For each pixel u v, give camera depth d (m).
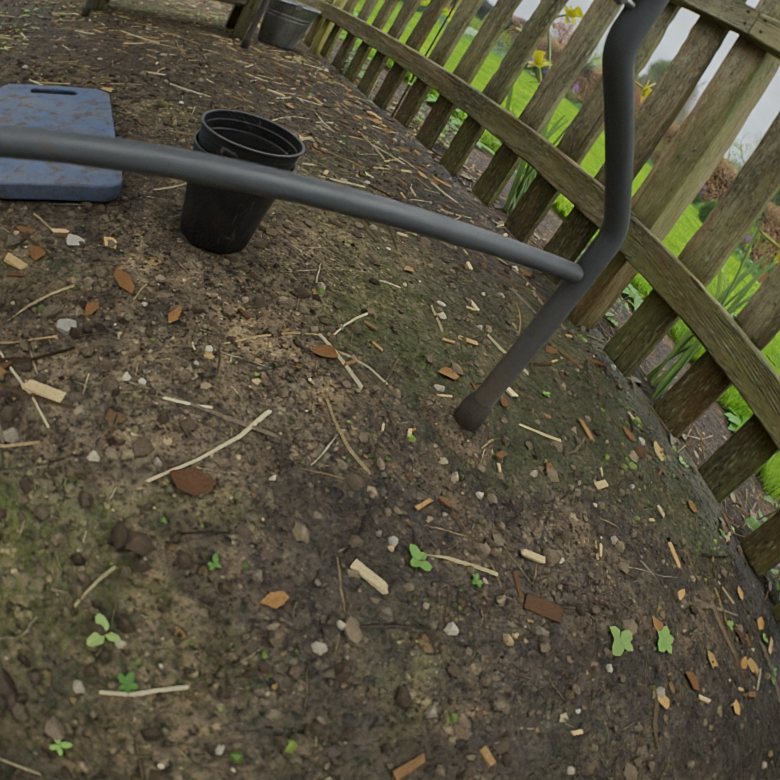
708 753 0.373
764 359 0.642
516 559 0.482
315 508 0.420
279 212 0.757
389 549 0.424
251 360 0.508
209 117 0.547
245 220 0.580
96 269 0.485
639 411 0.863
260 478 0.416
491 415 0.631
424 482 0.500
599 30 0.891
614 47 0.278
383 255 0.803
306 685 0.308
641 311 0.863
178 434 0.406
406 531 0.446
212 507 0.375
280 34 1.801
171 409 0.420
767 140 0.623
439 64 1.335
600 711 0.380
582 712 0.373
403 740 0.302
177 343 0.477
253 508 0.392
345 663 0.332
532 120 1.067
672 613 0.521
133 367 0.429
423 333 0.694
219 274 0.584
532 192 1.076
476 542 0.474
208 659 0.291
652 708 0.401
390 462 0.496
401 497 0.472
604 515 0.596
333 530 0.413
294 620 0.340
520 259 0.406
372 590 0.387
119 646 0.266
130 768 0.213
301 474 0.439
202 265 0.581
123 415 0.391
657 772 0.341
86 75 0.848
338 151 1.081
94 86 0.829
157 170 0.252
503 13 1.120
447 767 0.296
